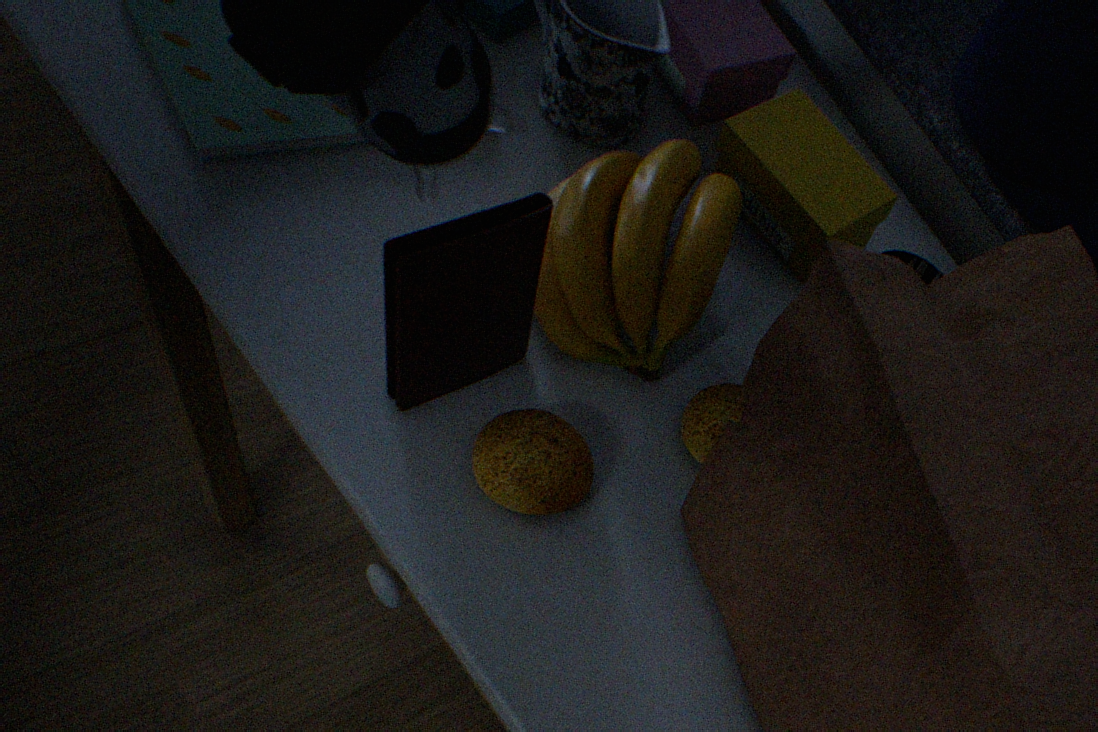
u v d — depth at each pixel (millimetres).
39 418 1272
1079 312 524
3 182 1347
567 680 633
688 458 715
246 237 648
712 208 675
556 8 696
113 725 1195
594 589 658
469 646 618
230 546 1306
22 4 643
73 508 1253
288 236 659
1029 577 463
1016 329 515
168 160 646
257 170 666
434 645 1359
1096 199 838
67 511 1250
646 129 795
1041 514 498
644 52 706
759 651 642
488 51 763
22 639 1189
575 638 643
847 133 874
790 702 628
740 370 755
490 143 738
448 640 629
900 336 474
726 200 687
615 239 659
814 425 515
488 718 1355
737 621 658
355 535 1368
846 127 875
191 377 1031
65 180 1377
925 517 461
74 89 638
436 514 636
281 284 647
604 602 658
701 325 755
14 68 1400
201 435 1116
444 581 625
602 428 698
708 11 781
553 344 705
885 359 459
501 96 755
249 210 655
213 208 647
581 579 657
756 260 793
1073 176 819
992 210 838
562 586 651
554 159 754
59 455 1266
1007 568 457
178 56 659
